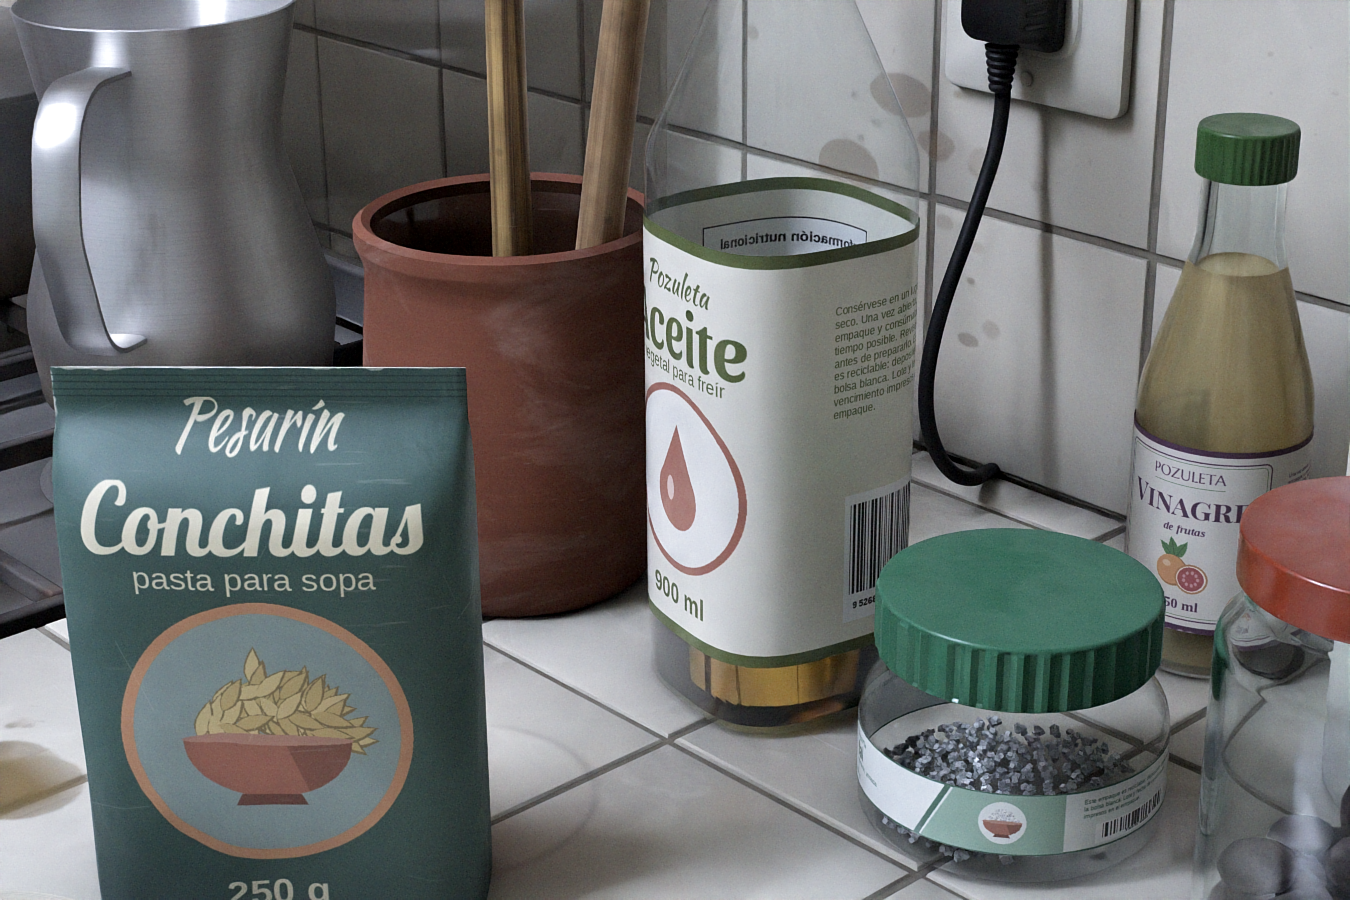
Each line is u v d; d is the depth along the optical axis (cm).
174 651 62.1
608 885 67.5
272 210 99.3
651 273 73.1
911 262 71.8
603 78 77.1
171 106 95.1
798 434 71.4
